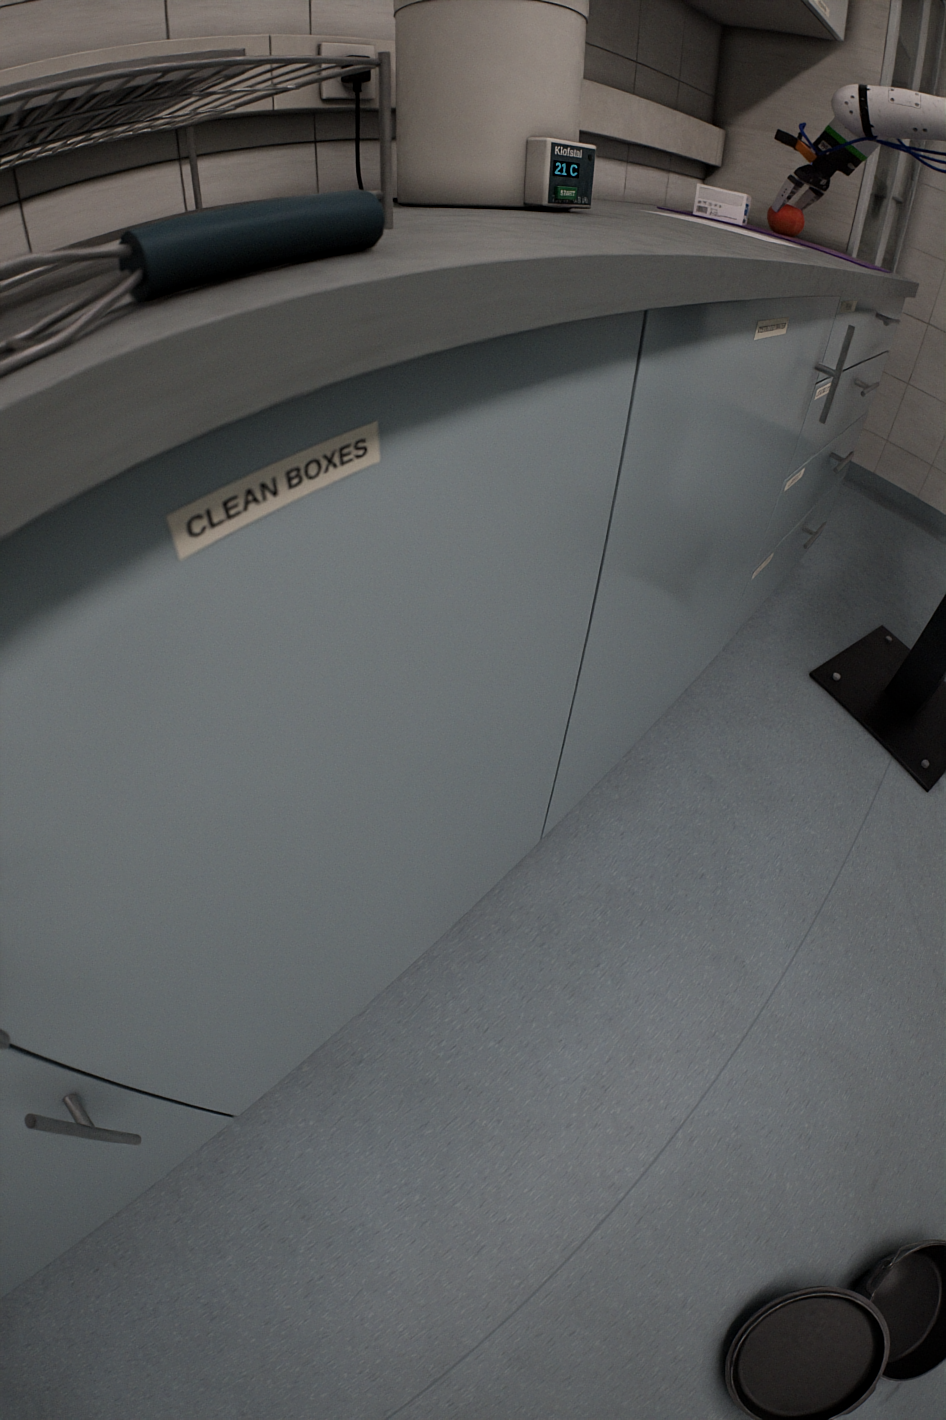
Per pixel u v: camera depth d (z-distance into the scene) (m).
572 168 0.452
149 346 0.149
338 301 0.186
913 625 1.484
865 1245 0.599
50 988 0.297
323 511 0.274
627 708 0.884
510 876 1.018
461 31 0.322
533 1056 0.833
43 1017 0.303
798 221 0.859
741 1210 0.667
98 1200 0.503
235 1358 0.520
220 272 0.198
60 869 0.264
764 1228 0.645
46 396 0.134
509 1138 0.756
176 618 0.246
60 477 0.153
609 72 0.704
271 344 0.180
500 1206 0.693
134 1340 0.511
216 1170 0.702
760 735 1.215
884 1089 0.757
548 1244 0.657
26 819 0.234
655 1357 0.535
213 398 0.178
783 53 0.695
